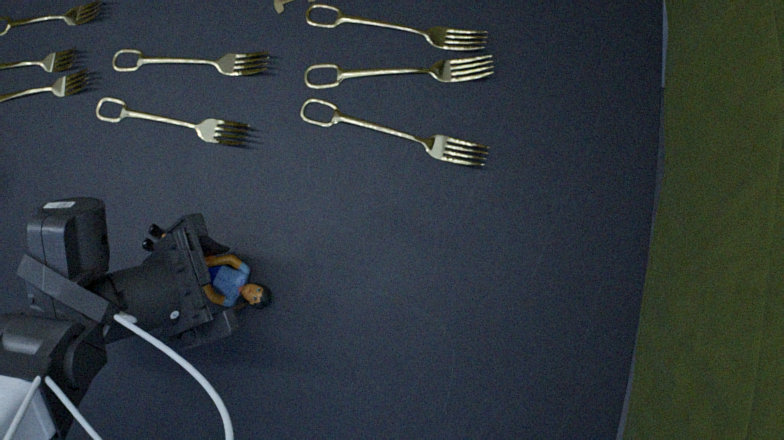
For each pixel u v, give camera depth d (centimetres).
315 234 62.5
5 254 62.2
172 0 64.7
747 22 44.3
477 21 64.4
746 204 42.9
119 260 62.2
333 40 64.2
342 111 63.5
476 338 61.6
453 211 62.7
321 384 61.2
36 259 38.8
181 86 63.8
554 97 63.7
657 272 59.2
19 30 64.6
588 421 60.8
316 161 63.1
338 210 62.7
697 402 45.8
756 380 37.3
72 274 39.7
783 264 36.2
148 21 64.5
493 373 61.3
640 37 64.4
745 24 44.7
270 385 61.2
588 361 61.4
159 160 63.1
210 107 63.6
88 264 41.4
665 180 62.2
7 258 62.2
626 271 62.2
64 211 40.5
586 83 63.8
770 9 40.3
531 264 62.2
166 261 49.1
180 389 61.1
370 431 60.8
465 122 63.4
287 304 61.9
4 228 62.5
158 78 63.9
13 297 61.8
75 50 64.3
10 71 64.1
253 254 62.3
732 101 47.7
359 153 63.2
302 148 63.2
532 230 62.5
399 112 63.5
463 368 61.3
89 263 41.5
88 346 38.4
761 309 38.2
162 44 64.2
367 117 63.5
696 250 50.9
